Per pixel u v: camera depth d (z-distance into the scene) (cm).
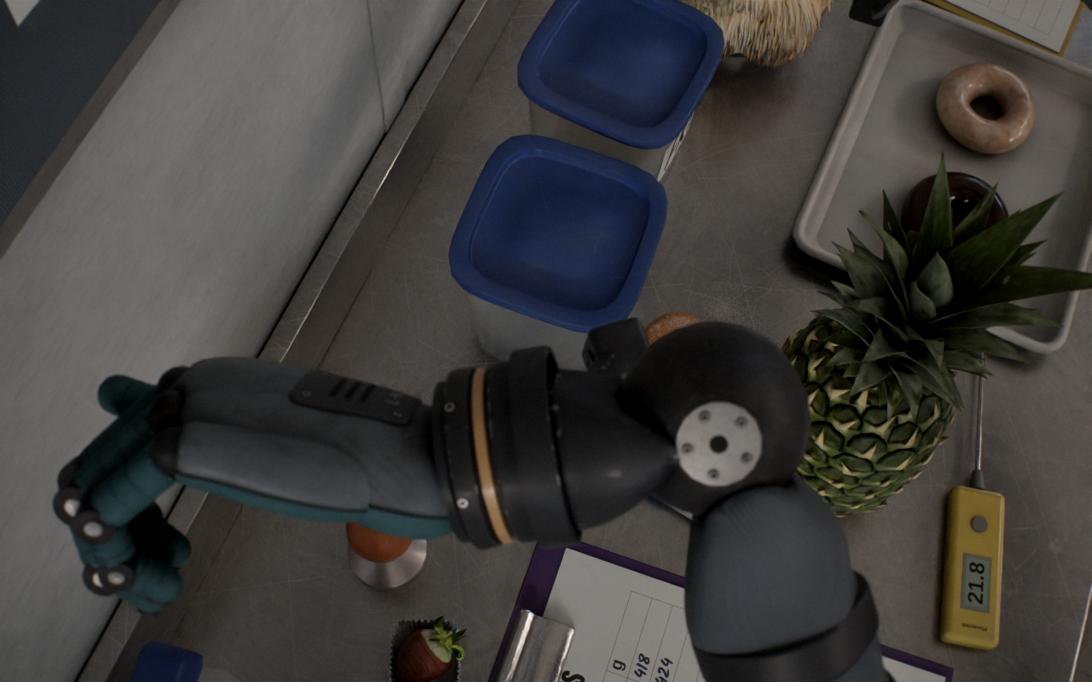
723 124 105.9
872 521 91.1
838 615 37.8
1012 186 104.2
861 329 74.1
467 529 38.0
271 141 74.8
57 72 46.8
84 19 47.1
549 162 88.4
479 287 83.0
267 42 69.0
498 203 86.7
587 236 85.7
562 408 37.3
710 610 38.2
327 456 37.3
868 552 90.1
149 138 60.3
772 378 37.1
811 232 101.0
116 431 40.6
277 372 40.4
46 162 48.7
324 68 78.4
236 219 74.2
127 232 61.8
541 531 37.8
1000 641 87.6
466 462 37.3
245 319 81.8
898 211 102.6
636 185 87.3
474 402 38.0
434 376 94.7
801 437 37.7
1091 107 108.2
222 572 87.4
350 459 37.4
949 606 86.9
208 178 68.4
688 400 36.6
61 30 46.0
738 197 102.8
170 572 39.4
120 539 38.2
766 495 36.9
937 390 72.5
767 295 98.9
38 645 69.3
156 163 62.0
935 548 90.4
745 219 101.9
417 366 95.0
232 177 71.4
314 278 88.9
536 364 38.2
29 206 48.7
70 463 40.9
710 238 101.0
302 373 40.9
